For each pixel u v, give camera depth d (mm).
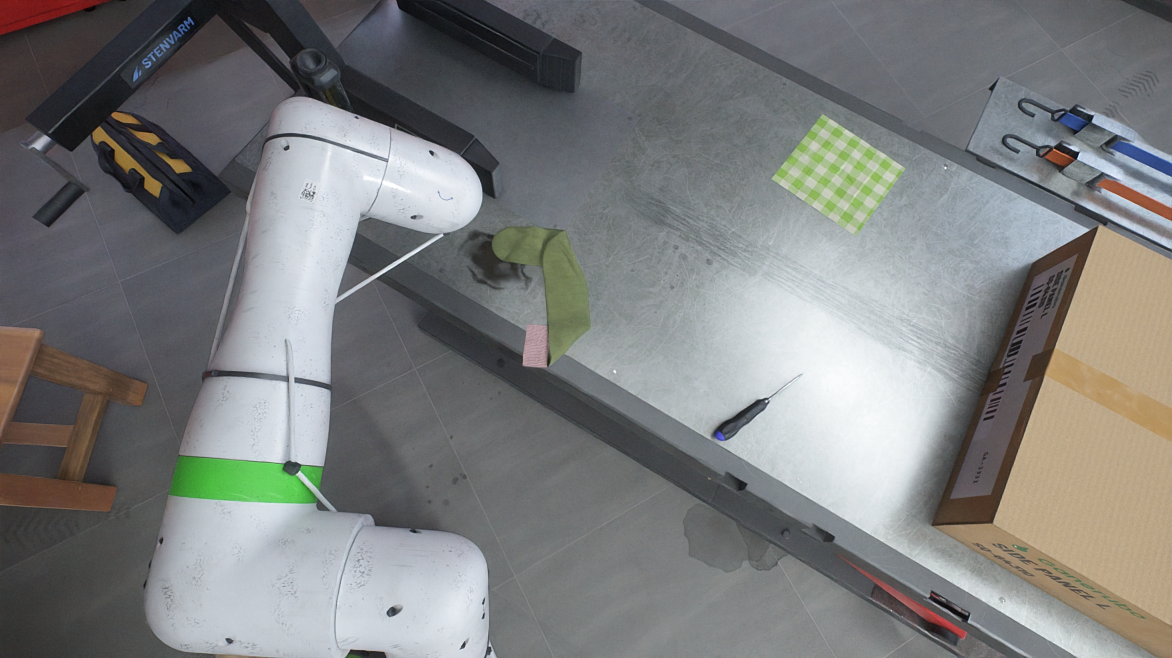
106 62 997
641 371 1076
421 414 1755
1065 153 1245
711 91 1267
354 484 1687
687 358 1088
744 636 1626
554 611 1618
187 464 580
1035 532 882
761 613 1645
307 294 646
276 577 553
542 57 1167
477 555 599
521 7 1305
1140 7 2372
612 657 1593
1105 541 884
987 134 1273
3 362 1286
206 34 2106
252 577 552
